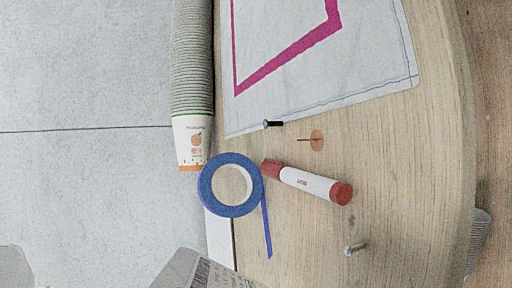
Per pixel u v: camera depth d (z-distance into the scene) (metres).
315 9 0.231
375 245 0.178
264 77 0.335
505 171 0.410
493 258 0.420
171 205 0.691
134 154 0.658
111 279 0.611
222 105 0.504
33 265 0.518
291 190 0.288
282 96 0.297
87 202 0.602
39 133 0.550
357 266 0.193
